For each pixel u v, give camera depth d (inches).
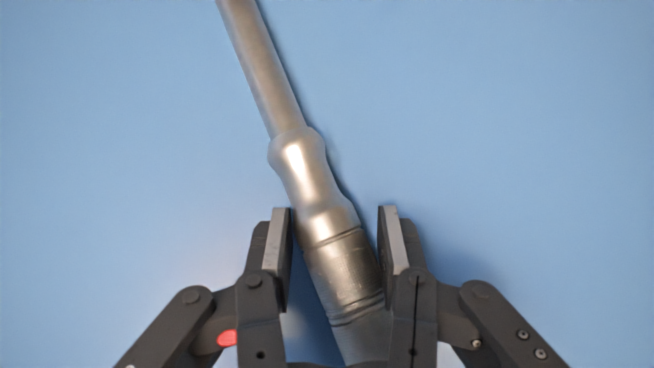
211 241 7.45
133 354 4.55
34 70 7.93
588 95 7.65
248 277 5.37
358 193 7.51
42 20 8.06
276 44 7.90
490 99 7.68
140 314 7.32
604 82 7.68
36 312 7.36
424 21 7.90
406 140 7.62
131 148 7.70
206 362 5.32
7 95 7.88
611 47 7.76
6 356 7.27
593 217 7.37
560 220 7.38
